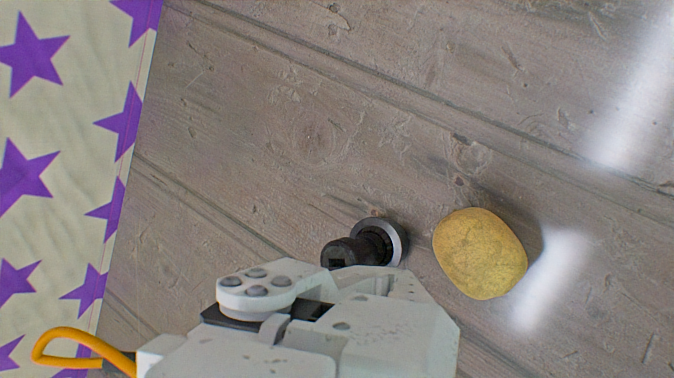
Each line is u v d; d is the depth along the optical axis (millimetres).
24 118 373
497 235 257
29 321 456
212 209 415
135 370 118
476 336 306
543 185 276
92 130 420
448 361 125
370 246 298
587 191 265
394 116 318
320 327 129
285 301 141
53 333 126
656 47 242
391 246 308
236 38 380
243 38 377
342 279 185
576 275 272
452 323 145
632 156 252
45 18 354
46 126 388
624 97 251
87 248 469
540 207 278
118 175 460
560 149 269
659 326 254
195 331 134
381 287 194
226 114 395
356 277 190
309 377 91
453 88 296
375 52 320
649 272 254
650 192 250
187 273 440
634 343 261
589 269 268
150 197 455
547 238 278
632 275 258
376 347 120
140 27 413
